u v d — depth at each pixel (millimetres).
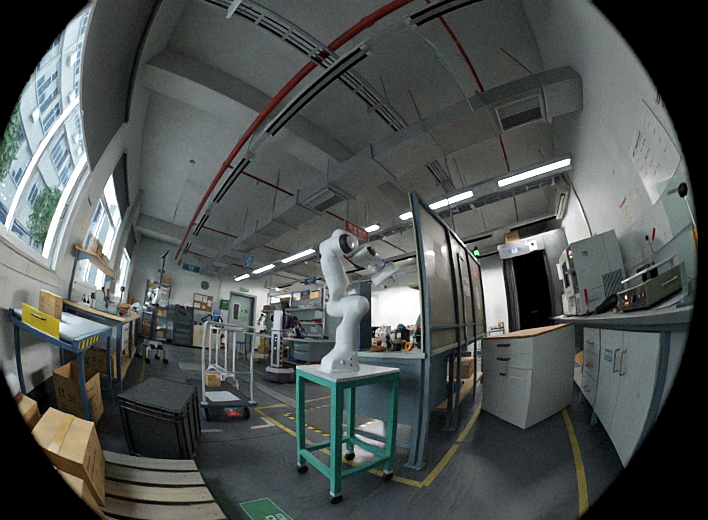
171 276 6011
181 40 1032
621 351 346
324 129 2527
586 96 642
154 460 440
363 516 473
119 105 947
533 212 3905
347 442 1093
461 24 1007
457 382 1467
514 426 1000
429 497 546
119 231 2631
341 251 1171
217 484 562
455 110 1467
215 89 1493
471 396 2047
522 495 279
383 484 735
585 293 1016
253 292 8203
